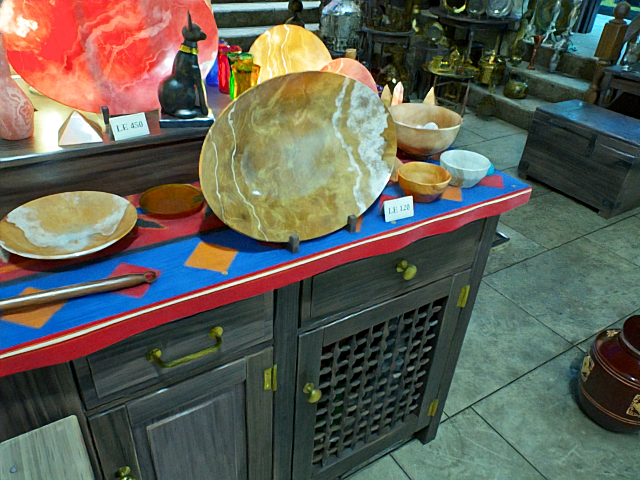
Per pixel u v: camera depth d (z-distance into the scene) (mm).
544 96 4032
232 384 910
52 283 707
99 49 938
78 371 717
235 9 5474
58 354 631
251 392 950
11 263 740
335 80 807
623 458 1528
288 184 831
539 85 4045
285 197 831
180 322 769
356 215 870
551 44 4279
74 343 638
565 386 1753
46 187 841
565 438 1575
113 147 860
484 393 1707
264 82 729
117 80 963
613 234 2647
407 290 1071
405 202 912
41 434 535
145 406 820
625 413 1505
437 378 1346
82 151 836
